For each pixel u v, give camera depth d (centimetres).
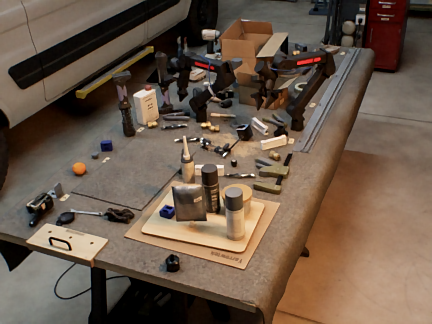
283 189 207.1
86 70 410.7
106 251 180.9
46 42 358.7
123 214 197.0
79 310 261.1
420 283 263.5
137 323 221.9
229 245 177.4
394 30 474.1
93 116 455.8
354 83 293.2
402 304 252.3
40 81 362.1
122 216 195.8
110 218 197.2
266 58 314.1
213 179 184.1
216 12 616.6
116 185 215.8
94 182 218.7
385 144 384.9
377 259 280.3
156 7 482.6
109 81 524.5
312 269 276.6
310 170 218.0
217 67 233.5
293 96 282.9
